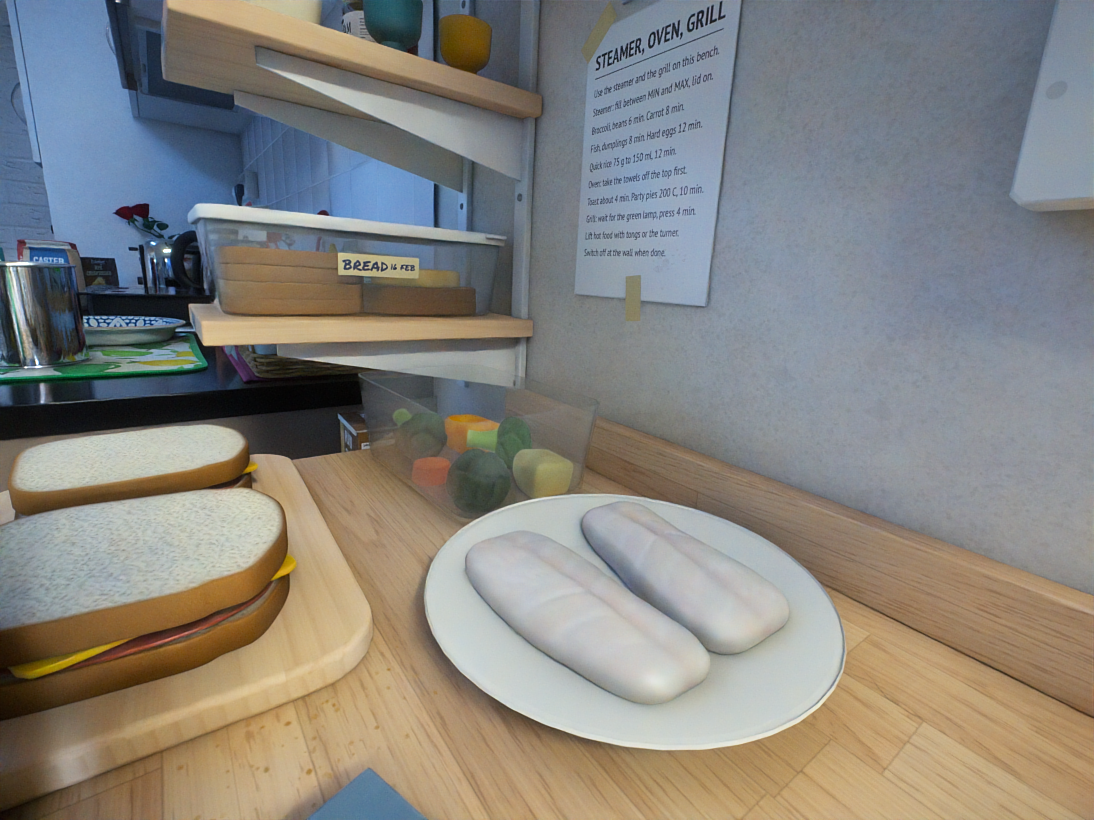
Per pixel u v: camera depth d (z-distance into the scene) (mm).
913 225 261
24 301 590
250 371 681
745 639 223
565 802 166
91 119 1681
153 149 1788
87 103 1668
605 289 442
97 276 1629
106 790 162
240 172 1949
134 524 229
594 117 432
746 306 340
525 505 338
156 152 1794
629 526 298
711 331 364
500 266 578
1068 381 222
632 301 418
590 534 308
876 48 267
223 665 196
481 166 589
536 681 197
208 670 193
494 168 494
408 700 202
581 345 479
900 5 256
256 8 345
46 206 2085
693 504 368
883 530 270
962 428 253
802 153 302
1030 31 221
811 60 293
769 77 313
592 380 471
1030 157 199
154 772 168
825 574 296
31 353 602
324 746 181
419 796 165
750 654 224
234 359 752
